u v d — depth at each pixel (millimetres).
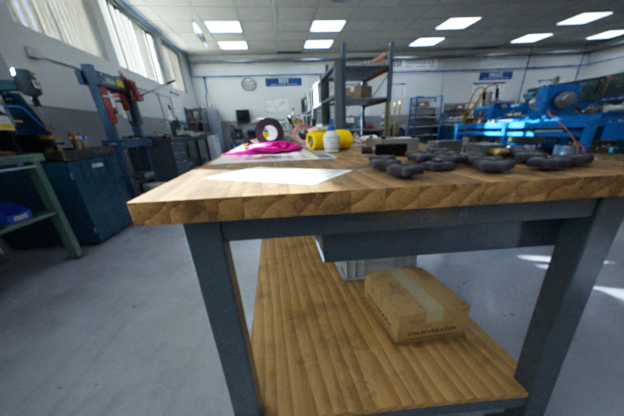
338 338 860
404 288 900
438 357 779
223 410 848
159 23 5065
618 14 5806
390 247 545
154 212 363
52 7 2926
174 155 3968
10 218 1549
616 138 2611
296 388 701
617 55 7579
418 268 1023
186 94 6830
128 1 4244
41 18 2765
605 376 928
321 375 735
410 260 1170
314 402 665
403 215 451
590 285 548
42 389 952
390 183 410
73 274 1714
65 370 1020
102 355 1077
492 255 1755
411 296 857
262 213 378
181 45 6321
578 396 864
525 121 3317
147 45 5036
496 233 557
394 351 804
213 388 920
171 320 1257
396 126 7917
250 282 1548
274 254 1456
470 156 528
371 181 429
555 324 584
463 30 6127
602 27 6576
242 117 7725
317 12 4821
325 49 7062
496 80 8172
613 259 1662
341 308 1002
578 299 560
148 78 4796
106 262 1857
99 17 3621
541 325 614
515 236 564
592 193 418
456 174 462
